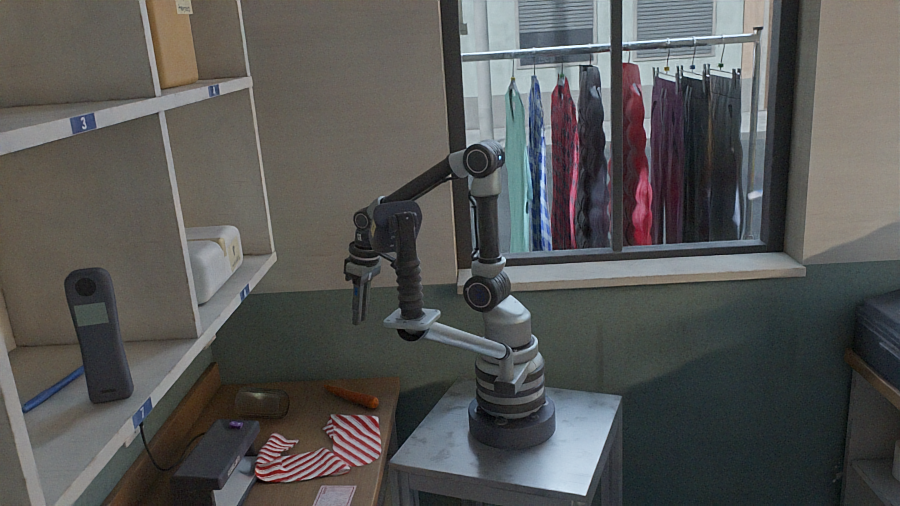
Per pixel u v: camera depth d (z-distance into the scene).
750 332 1.757
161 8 1.102
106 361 0.854
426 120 1.644
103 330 0.844
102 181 0.984
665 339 1.770
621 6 1.670
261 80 1.632
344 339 1.802
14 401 0.635
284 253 1.745
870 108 1.600
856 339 1.681
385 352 1.807
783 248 1.804
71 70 0.944
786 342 1.761
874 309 1.625
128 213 0.995
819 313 1.737
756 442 1.839
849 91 1.592
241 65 1.332
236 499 1.336
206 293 1.165
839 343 1.756
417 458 1.458
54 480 0.719
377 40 1.599
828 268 1.705
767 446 1.841
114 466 1.329
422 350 1.802
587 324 1.767
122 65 0.940
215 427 1.435
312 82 1.629
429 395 1.836
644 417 1.831
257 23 1.598
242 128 1.365
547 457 1.430
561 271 1.771
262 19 1.595
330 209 1.710
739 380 1.793
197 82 1.256
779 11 1.656
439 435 1.535
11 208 1.000
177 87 1.145
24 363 1.000
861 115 1.605
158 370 0.949
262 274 1.354
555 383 1.814
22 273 1.026
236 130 1.366
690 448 1.851
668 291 1.736
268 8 1.588
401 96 1.631
